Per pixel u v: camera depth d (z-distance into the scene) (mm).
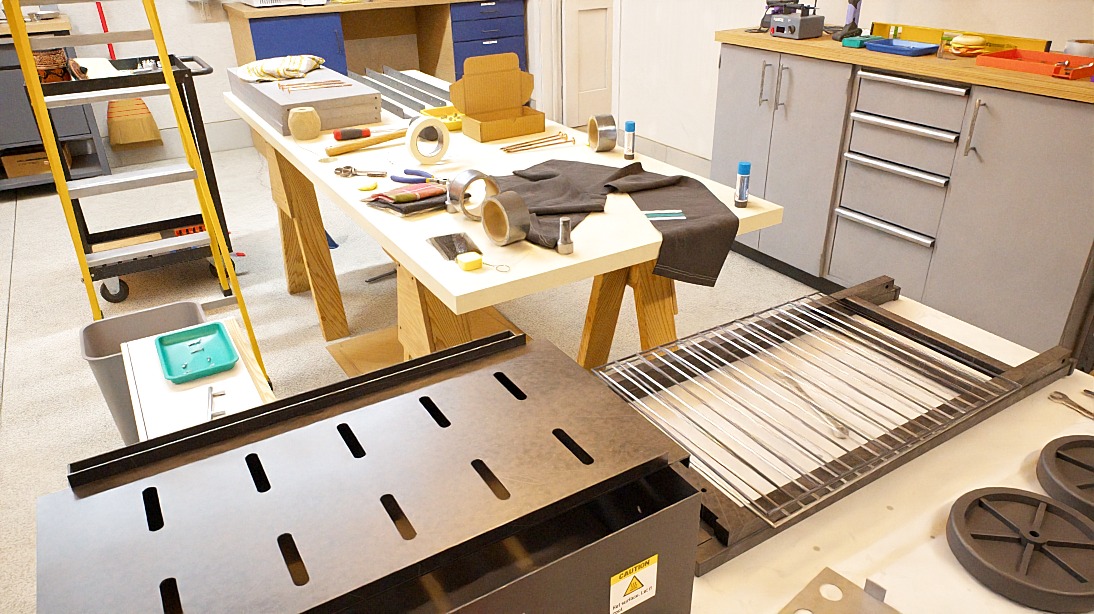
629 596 638
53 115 4027
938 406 925
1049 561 731
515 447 691
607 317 2112
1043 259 2133
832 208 2744
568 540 791
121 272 2906
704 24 3686
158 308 2102
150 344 1753
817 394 1025
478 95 2149
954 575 742
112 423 2262
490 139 2097
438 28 4983
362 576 558
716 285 3026
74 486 653
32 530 1865
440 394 771
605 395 764
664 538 633
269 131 2249
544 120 2164
